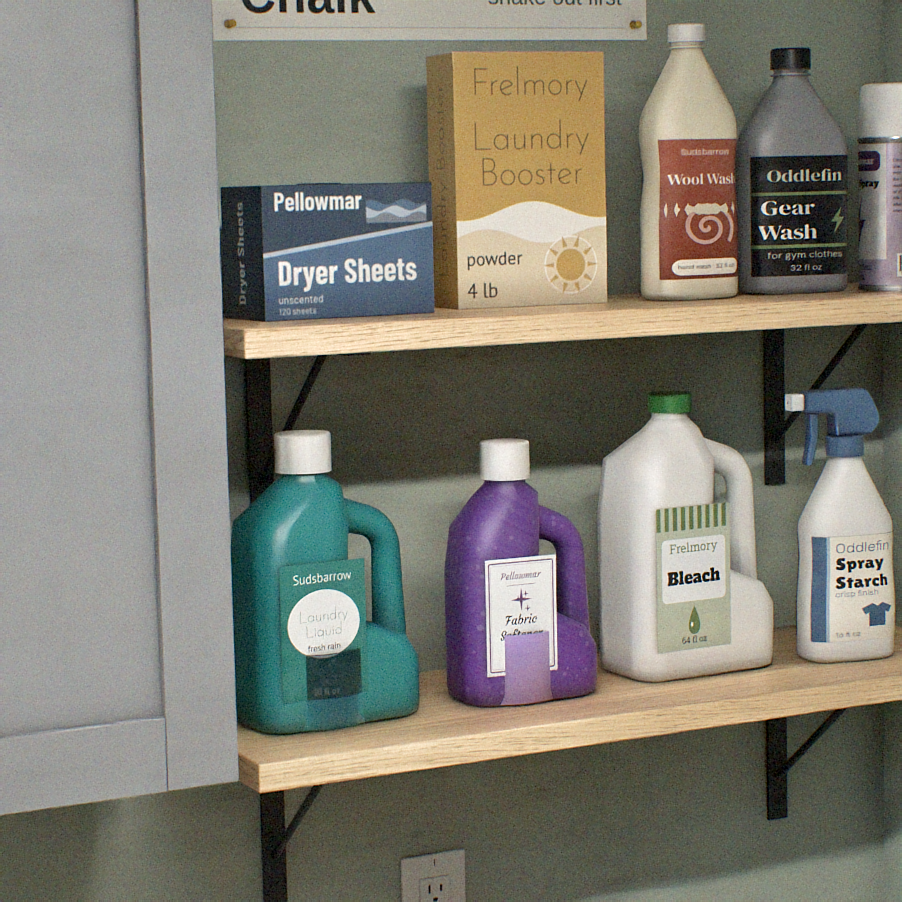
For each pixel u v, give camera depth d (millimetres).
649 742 2377
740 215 2222
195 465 1798
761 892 2457
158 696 1811
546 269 2104
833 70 2402
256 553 1985
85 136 1743
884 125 2213
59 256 1743
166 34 1756
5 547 1745
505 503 2080
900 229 2221
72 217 1745
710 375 2369
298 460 2005
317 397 2177
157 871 2149
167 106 1761
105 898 2129
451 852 2280
